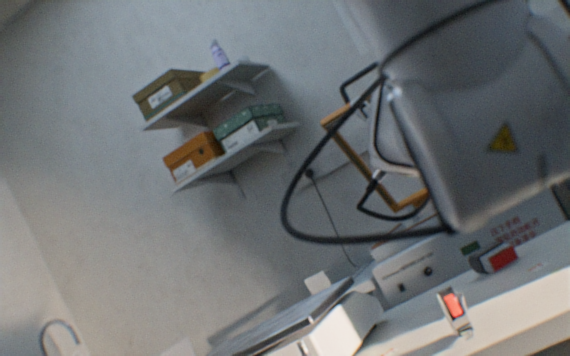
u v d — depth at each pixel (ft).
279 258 10.802
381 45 1.325
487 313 3.344
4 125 12.213
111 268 11.810
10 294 11.260
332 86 10.246
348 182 10.320
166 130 11.201
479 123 1.221
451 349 3.086
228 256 11.080
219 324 11.259
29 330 11.251
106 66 11.433
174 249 11.381
